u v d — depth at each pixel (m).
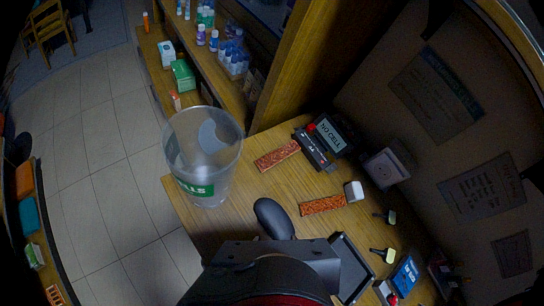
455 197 0.394
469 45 0.255
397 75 0.416
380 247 0.423
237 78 0.698
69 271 0.613
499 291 0.275
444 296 0.385
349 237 0.413
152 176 1.124
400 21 0.347
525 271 0.194
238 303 0.079
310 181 0.453
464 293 0.405
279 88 0.389
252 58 0.799
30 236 0.462
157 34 1.133
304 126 0.529
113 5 1.829
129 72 1.426
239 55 0.633
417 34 0.333
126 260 0.830
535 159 0.194
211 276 0.115
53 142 0.904
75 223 0.779
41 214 0.615
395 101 0.449
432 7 0.203
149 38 1.091
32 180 0.602
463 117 0.324
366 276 0.364
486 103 0.271
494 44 0.179
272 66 0.351
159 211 1.042
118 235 0.878
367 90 0.500
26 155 0.716
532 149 0.198
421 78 0.370
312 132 0.495
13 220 0.380
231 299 0.085
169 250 0.957
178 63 0.918
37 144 0.819
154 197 1.069
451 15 0.254
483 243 0.341
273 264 0.118
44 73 1.038
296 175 0.449
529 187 0.214
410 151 0.468
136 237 0.918
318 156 0.464
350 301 0.315
